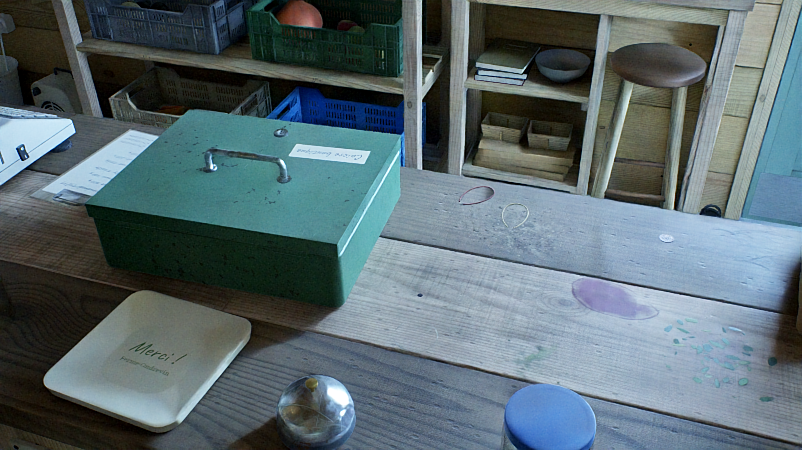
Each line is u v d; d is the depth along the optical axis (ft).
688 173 8.413
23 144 3.959
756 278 3.277
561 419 2.312
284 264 3.085
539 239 3.537
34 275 3.391
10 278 3.377
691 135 8.350
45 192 3.933
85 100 9.047
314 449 2.551
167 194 3.260
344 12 8.546
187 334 3.032
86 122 4.590
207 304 3.209
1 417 2.842
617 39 8.031
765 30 7.502
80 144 4.367
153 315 3.122
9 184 4.026
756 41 7.586
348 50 7.825
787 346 2.941
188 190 3.282
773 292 3.200
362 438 2.621
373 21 8.489
